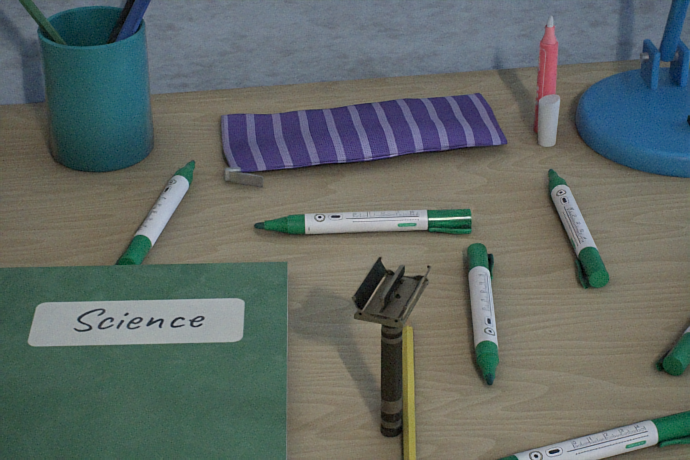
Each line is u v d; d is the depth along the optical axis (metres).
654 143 1.162
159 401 0.908
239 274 1.026
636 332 0.984
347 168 1.171
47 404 0.907
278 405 0.904
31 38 1.259
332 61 1.310
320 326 0.992
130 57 1.135
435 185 1.148
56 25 1.169
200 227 1.098
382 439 0.894
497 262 1.056
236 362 0.941
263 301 0.998
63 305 0.995
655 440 0.880
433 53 1.320
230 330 0.970
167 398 0.911
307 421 0.908
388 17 1.298
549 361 0.958
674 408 0.917
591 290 1.026
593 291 1.025
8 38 1.256
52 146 1.179
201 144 1.205
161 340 0.961
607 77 1.262
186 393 0.915
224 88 1.307
